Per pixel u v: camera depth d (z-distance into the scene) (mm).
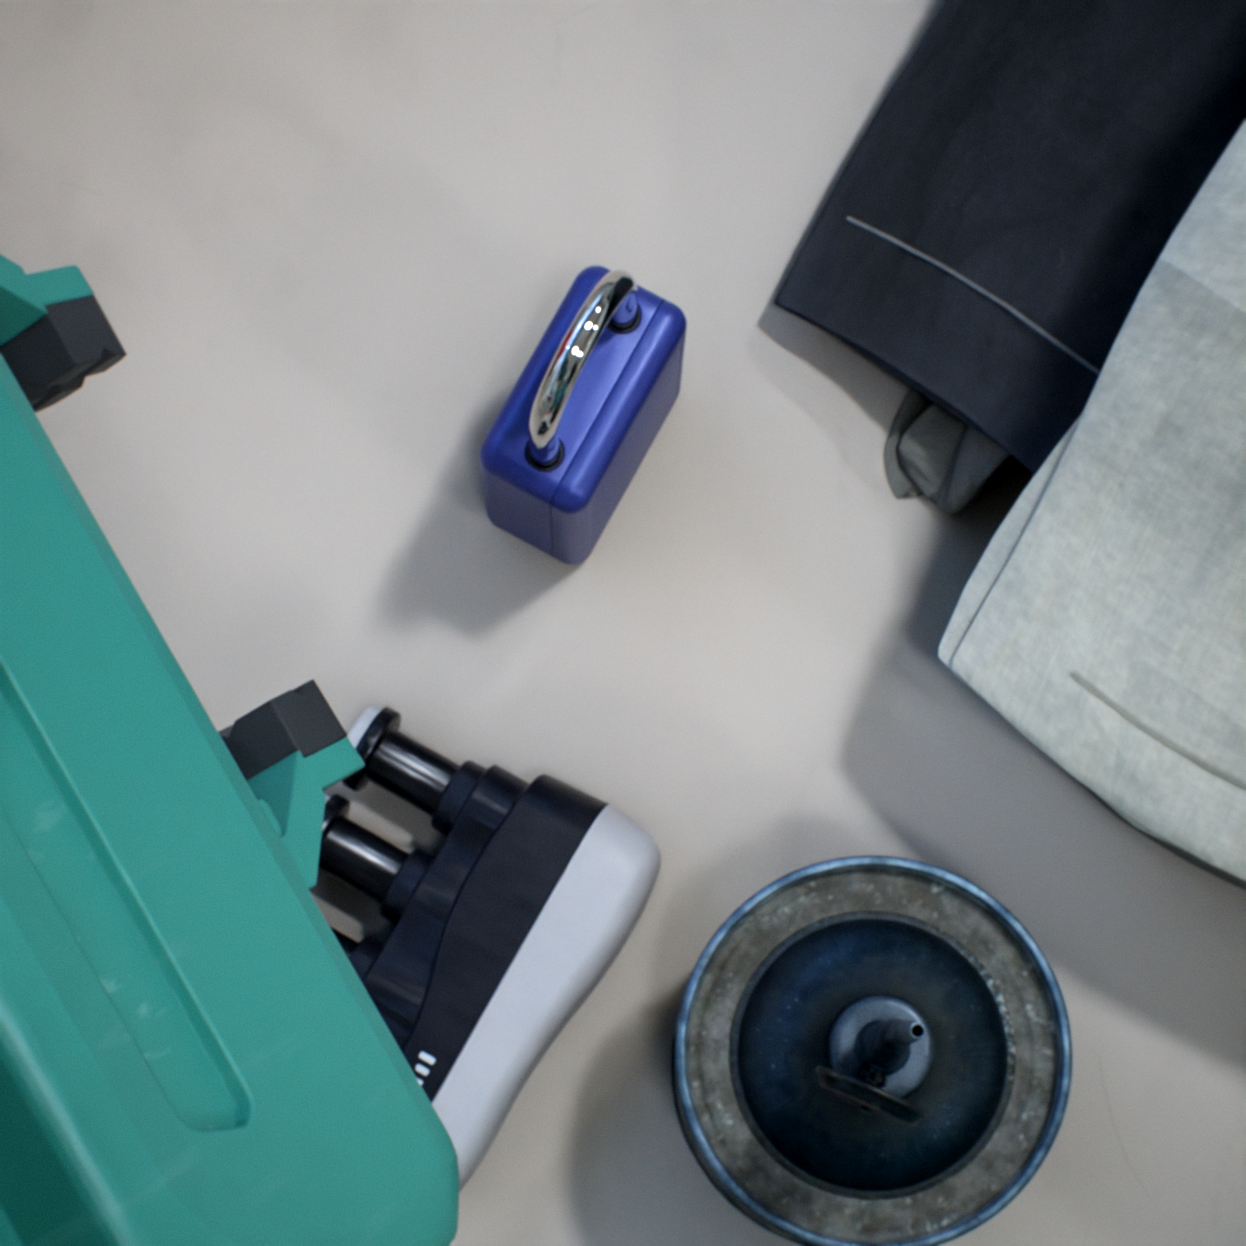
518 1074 646
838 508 683
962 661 626
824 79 697
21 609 435
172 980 426
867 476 684
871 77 697
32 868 411
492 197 693
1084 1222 660
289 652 678
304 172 694
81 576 449
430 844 672
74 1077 399
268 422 686
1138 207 651
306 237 692
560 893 649
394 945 653
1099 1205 661
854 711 676
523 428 628
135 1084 407
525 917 649
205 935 434
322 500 683
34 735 427
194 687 677
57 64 697
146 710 446
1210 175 585
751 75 697
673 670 678
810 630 679
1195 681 608
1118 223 653
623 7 700
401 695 677
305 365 687
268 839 456
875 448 685
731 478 684
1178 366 589
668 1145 663
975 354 665
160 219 692
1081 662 615
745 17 699
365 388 687
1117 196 654
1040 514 614
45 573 443
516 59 698
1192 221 586
